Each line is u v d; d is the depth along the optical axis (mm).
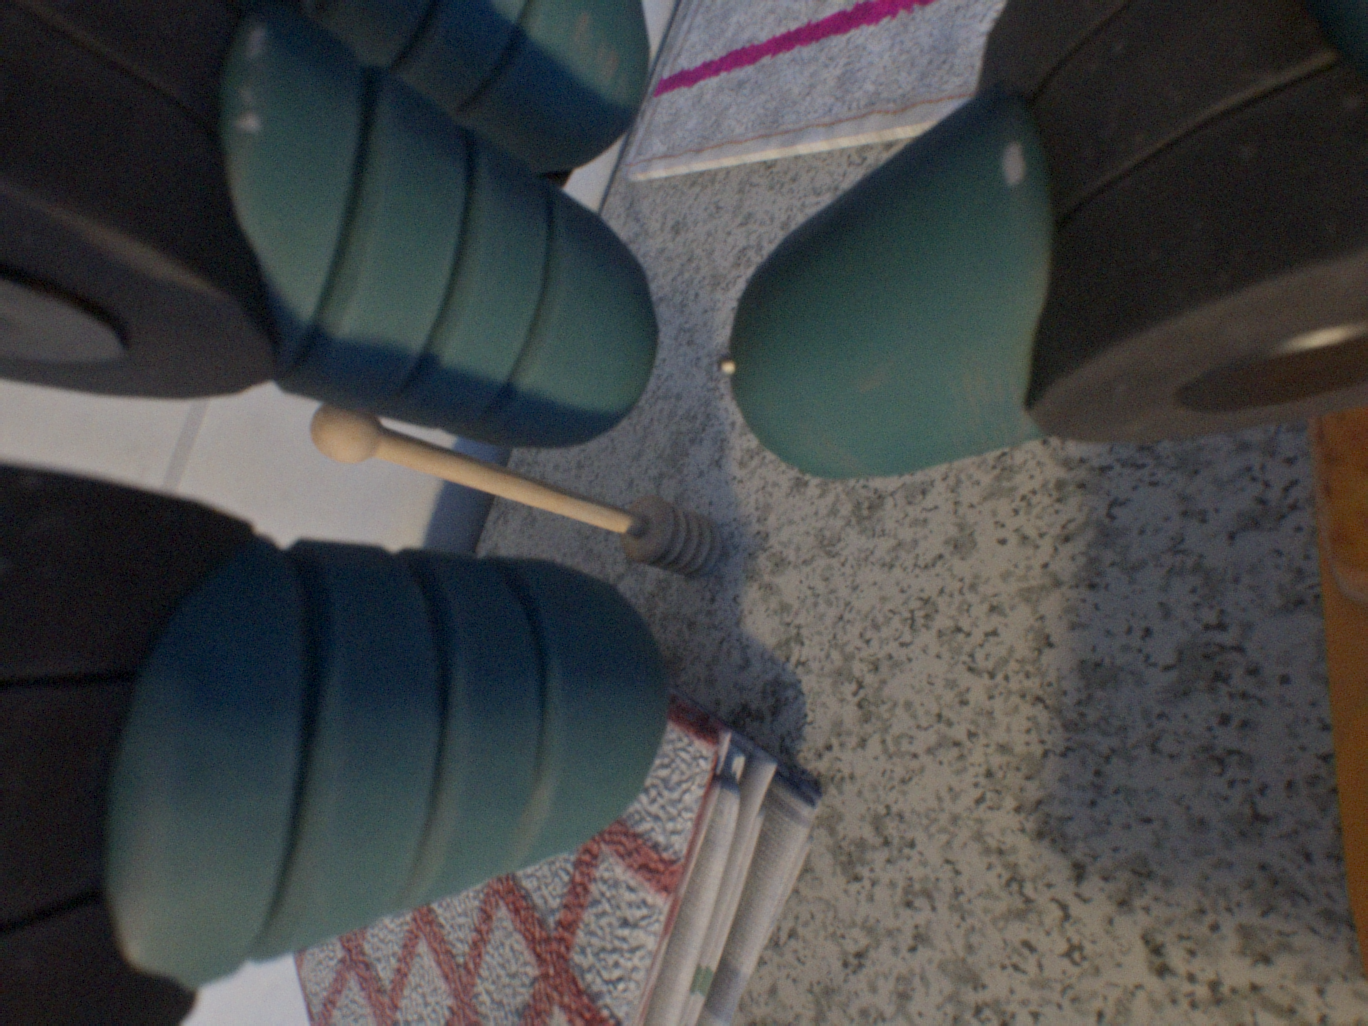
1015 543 119
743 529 170
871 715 131
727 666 161
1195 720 94
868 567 140
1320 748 85
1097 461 113
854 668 136
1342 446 69
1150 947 91
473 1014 134
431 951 155
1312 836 83
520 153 68
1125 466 110
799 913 130
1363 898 62
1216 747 92
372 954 175
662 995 115
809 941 127
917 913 114
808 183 189
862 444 56
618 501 215
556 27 56
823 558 149
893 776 124
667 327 222
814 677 143
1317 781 84
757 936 126
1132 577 105
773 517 164
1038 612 114
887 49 175
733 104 223
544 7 55
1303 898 82
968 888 110
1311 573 90
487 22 54
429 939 157
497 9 53
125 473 210
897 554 136
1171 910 91
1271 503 95
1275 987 82
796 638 149
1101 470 112
